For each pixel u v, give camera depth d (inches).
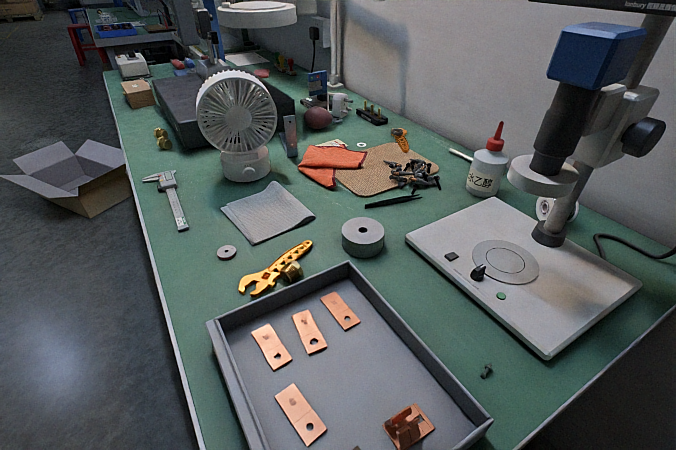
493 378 15.67
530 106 27.31
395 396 14.92
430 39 33.53
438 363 14.85
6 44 228.01
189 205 26.57
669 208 21.86
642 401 27.39
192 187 28.59
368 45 41.77
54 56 200.28
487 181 26.01
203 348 16.98
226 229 24.23
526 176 15.82
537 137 15.55
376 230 22.15
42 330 54.73
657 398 26.33
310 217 25.09
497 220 23.37
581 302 17.91
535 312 17.44
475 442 13.64
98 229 74.61
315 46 52.46
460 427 13.93
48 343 52.90
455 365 16.17
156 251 22.51
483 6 27.92
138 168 31.19
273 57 63.30
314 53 49.50
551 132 14.75
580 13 22.50
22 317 56.72
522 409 14.60
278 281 20.38
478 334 17.46
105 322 55.82
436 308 18.75
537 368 16.02
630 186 23.28
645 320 18.03
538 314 17.34
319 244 22.91
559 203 20.00
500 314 17.48
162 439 42.34
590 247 22.46
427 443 13.49
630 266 21.09
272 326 17.75
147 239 23.44
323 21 46.09
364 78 44.60
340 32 45.79
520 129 28.66
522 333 16.63
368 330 17.52
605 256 21.40
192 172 30.54
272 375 15.70
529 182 15.74
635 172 22.78
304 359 16.31
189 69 53.48
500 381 15.56
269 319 18.09
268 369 15.93
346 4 42.79
